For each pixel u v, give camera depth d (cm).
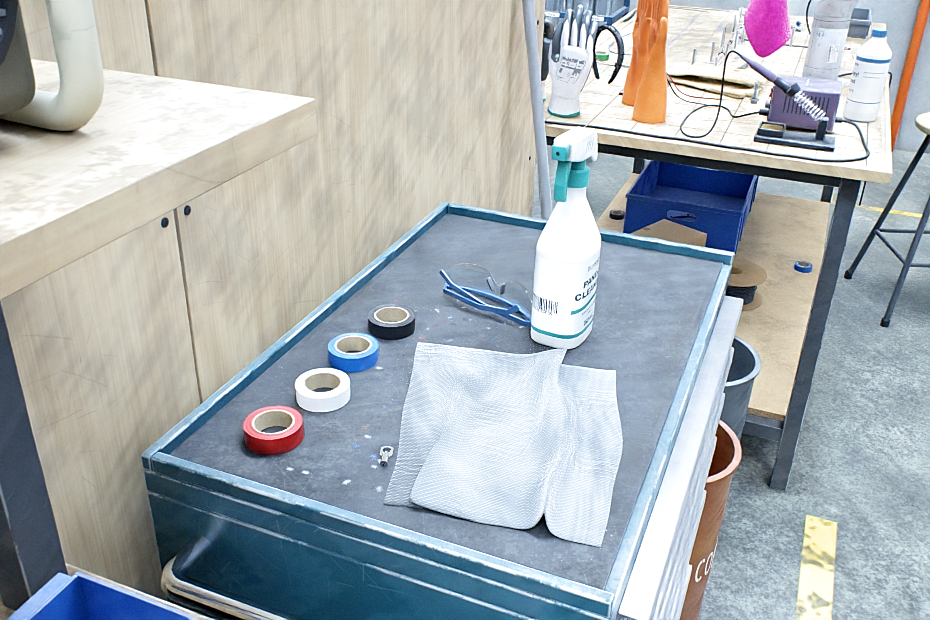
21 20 37.2
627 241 132.5
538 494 81.2
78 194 34.2
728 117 214.3
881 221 322.5
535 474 84.5
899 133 478.2
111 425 88.7
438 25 142.3
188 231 93.9
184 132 41.3
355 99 121.8
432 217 137.2
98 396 86.1
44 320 77.9
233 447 87.6
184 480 83.1
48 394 80.0
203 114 44.0
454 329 109.2
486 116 171.2
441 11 142.3
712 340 115.5
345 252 128.1
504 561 72.7
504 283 112.6
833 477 233.2
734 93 229.1
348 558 79.0
